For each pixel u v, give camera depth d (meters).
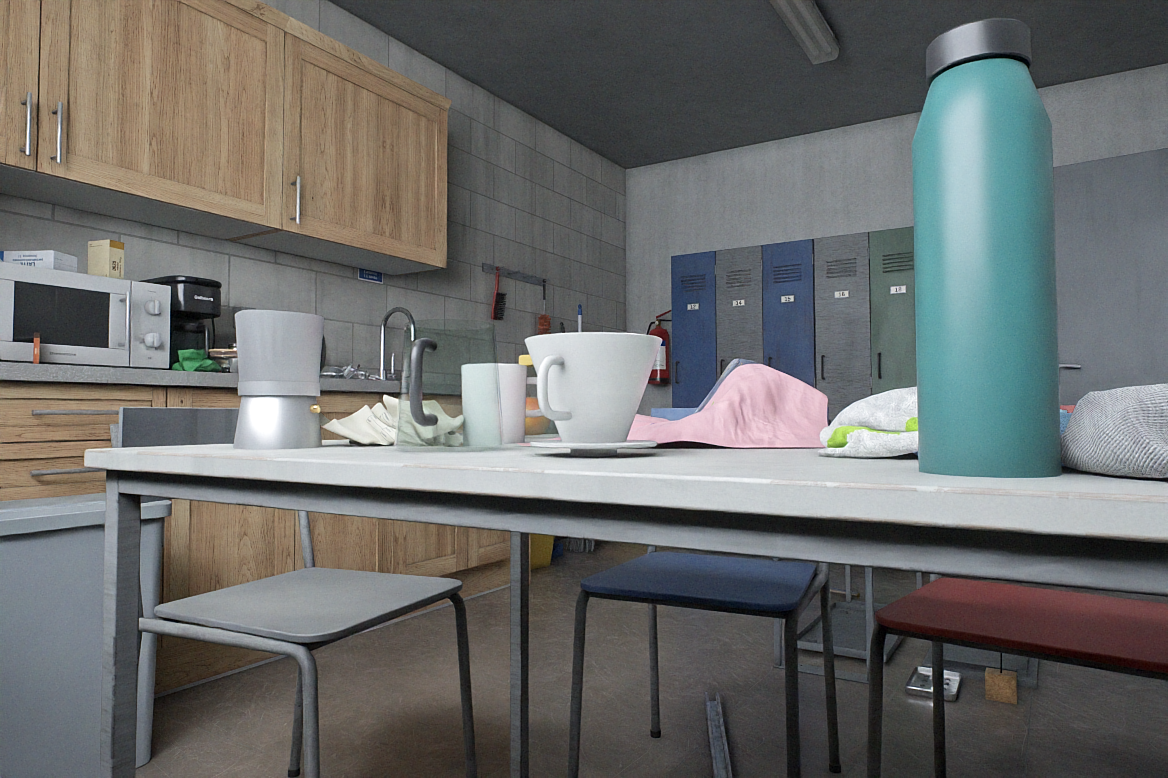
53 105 2.093
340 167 2.946
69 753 1.571
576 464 0.528
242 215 2.575
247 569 2.294
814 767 1.683
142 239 2.616
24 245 2.314
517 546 1.370
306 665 1.113
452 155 3.987
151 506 1.700
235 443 0.791
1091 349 3.735
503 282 4.332
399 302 3.638
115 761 0.774
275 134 2.693
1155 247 3.596
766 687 2.177
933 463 0.436
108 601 0.784
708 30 3.583
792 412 0.837
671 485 0.436
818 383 4.322
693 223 5.313
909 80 4.126
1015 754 1.745
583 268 5.076
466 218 4.070
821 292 4.330
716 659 2.426
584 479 0.467
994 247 0.415
